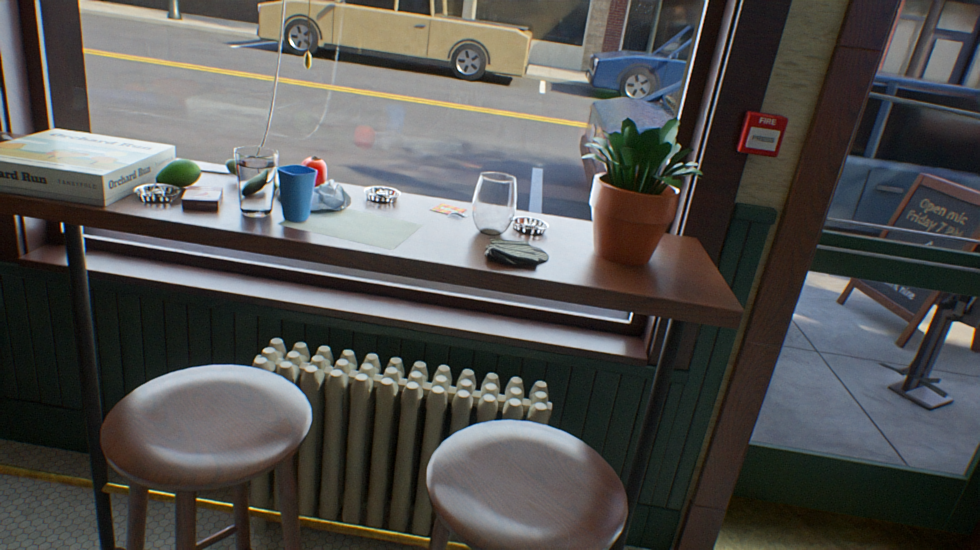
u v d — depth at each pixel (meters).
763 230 1.535
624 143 1.322
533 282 1.172
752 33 1.376
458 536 0.978
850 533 2.069
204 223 1.201
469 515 0.999
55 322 1.803
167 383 1.207
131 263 1.768
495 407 1.556
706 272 1.315
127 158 1.302
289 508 1.209
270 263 1.803
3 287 1.778
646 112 5.436
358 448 1.622
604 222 1.273
